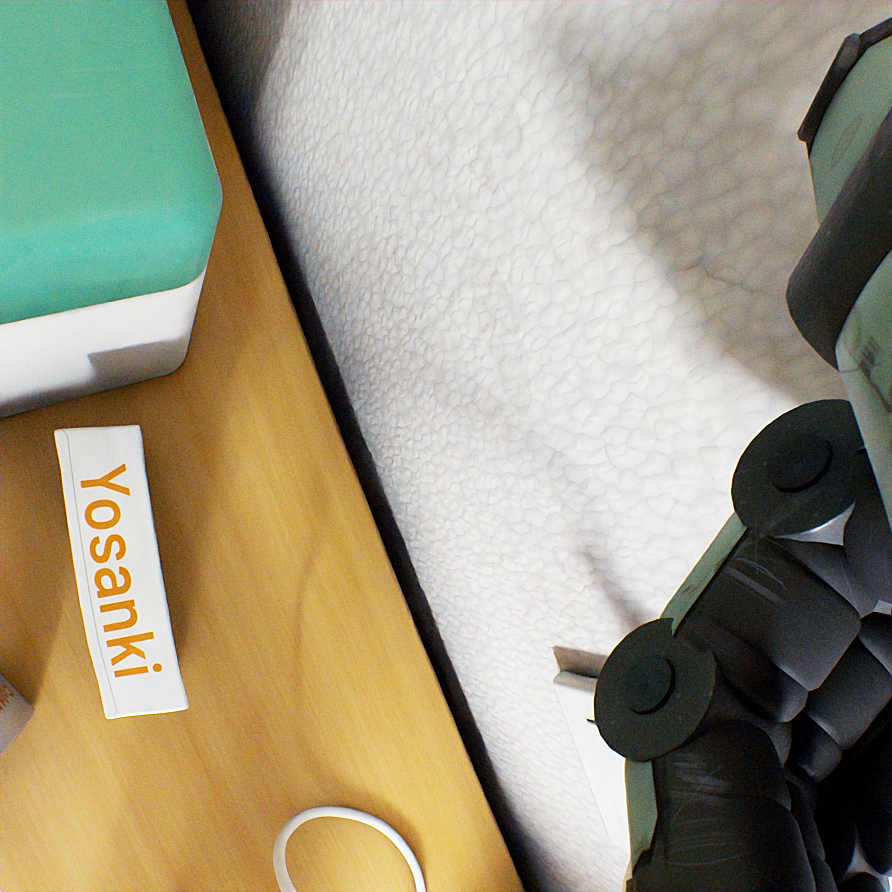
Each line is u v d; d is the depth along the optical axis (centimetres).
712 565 5.5
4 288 10.7
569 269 13.1
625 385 13.0
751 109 8.6
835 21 7.2
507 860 25.6
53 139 10.3
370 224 19.8
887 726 6.1
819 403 5.4
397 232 18.5
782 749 5.0
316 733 22.5
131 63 11.2
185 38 23.9
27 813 17.5
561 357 14.4
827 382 9.1
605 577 15.7
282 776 21.6
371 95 17.1
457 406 19.1
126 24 11.2
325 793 22.3
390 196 18.2
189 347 22.4
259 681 21.9
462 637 24.8
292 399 24.1
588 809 20.7
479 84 13.3
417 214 17.3
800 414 5.5
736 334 10.3
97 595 14.7
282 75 21.5
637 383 12.6
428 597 26.4
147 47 11.4
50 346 14.5
